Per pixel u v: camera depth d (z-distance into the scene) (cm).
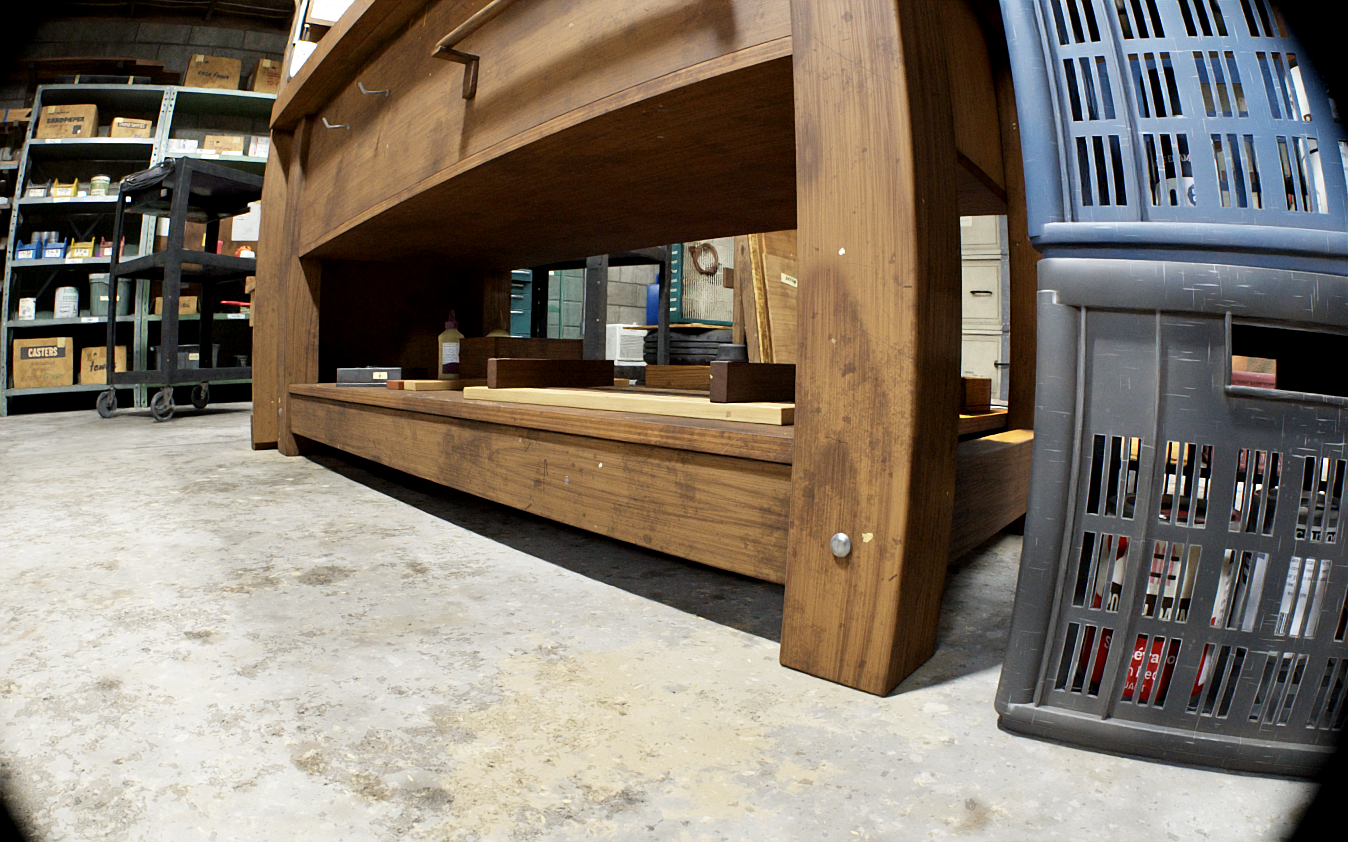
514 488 72.0
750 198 93.7
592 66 61.4
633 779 32.4
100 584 49.0
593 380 91.8
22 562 49.1
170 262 205.7
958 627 52.5
